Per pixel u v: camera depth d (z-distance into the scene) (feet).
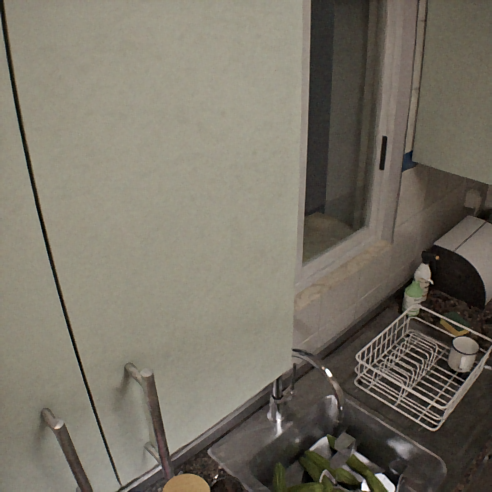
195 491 2.919
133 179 1.259
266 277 1.845
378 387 4.463
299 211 4.029
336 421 3.493
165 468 1.595
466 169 4.374
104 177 1.194
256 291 1.832
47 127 1.037
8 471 1.275
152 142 1.260
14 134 0.987
